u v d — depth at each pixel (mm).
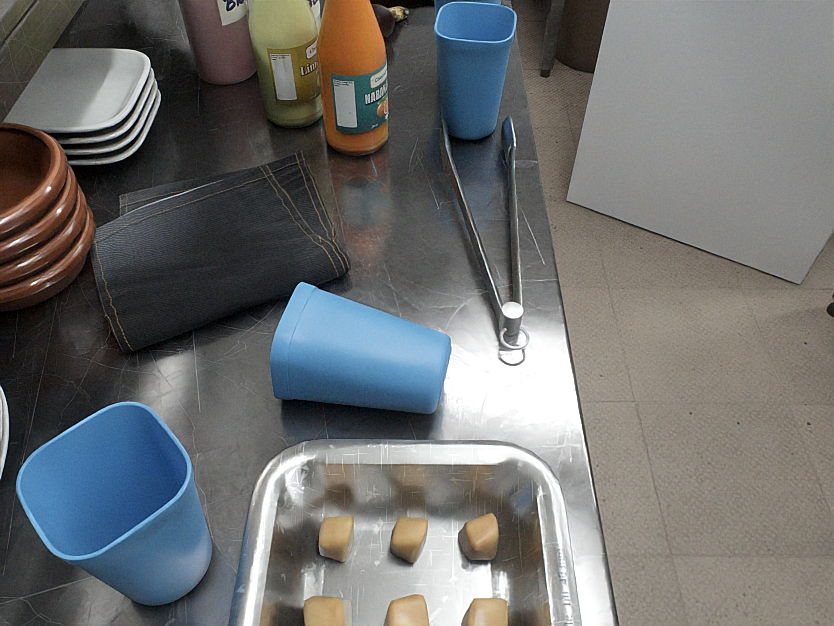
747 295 1683
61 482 321
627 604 1212
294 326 398
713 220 1700
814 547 1280
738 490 1352
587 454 417
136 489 360
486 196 569
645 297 1677
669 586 1232
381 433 425
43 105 581
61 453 314
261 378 451
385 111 585
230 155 602
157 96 625
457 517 384
